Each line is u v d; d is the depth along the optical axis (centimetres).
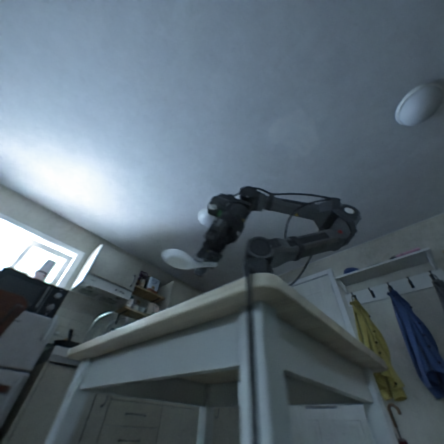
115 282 223.1
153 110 157.8
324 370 38.9
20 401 131.1
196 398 80.2
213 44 129.5
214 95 149.1
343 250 265.9
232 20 121.6
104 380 49.7
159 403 180.2
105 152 183.6
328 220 59.2
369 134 163.9
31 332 139.6
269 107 153.2
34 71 143.2
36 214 224.3
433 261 193.1
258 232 248.5
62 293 171.5
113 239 268.7
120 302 232.7
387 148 171.1
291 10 117.8
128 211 232.7
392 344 189.1
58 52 135.4
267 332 28.0
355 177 191.2
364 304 219.8
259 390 24.0
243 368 26.7
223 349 31.9
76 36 129.4
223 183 201.5
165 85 146.0
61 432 50.2
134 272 244.6
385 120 156.3
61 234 234.1
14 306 91.4
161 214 234.0
